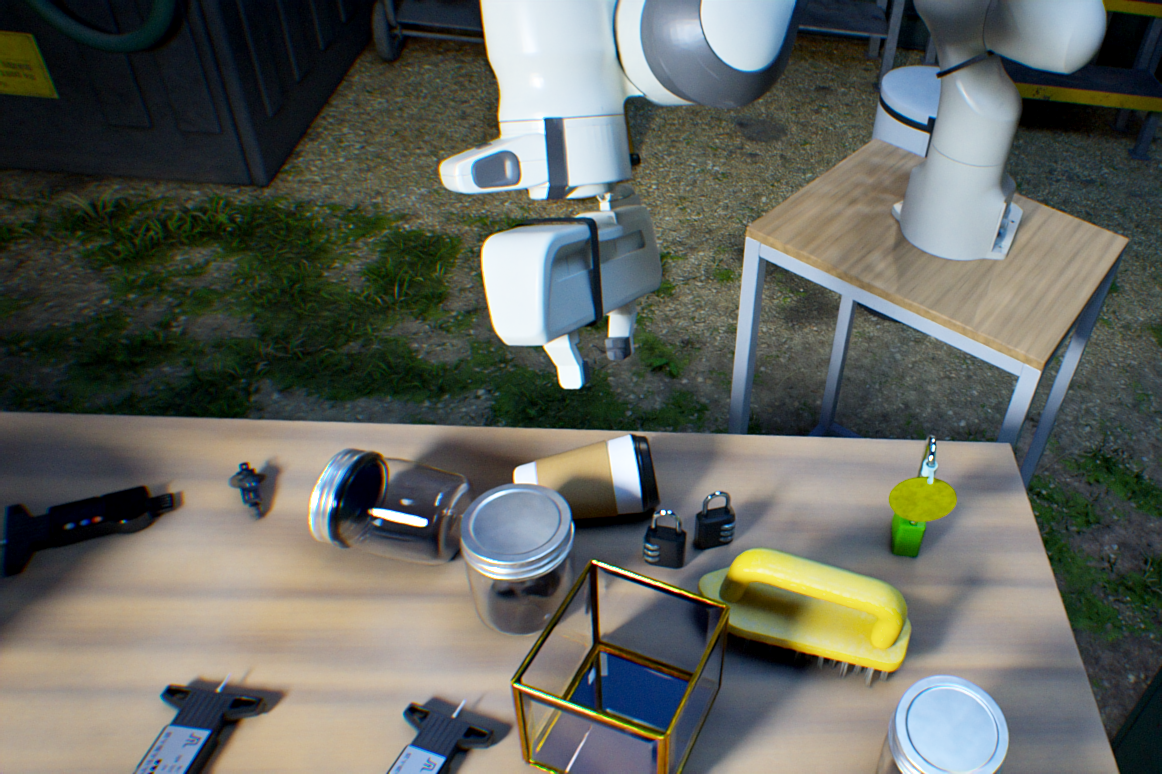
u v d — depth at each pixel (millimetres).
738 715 662
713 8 600
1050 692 716
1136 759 1295
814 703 678
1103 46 4333
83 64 2272
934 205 1304
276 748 595
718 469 835
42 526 676
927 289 1264
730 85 628
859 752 655
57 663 614
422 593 695
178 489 730
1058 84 3339
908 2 3919
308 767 590
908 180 1488
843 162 1499
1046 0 1076
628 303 755
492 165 636
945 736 573
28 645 620
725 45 608
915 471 872
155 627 643
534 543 632
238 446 771
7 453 730
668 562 742
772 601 695
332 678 635
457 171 627
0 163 2408
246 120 2409
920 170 1326
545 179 650
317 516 670
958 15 1152
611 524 770
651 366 2214
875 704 685
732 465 841
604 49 656
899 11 3475
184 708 592
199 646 638
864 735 665
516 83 643
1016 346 1199
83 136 2387
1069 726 696
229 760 585
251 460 762
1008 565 804
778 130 3270
